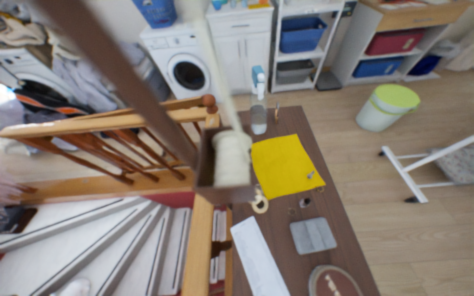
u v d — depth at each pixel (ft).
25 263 4.659
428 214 3.528
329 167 4.389
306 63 6.421
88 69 4.647
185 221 6.820
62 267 4.529
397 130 4.969
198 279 1.131
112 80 0.339
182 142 0.598
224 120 5.829
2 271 4.581
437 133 4.790
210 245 1.273
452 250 3.126
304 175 1.531
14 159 5.455
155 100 0.436
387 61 5.681
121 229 5.290
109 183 4.588
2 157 5.555
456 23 5.934
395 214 3.577
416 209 3.606
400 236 3.326
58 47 4.176
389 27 4.558
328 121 5.414
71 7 0.245
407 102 4.066
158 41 4.288
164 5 3.917
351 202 3.800
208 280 1.146
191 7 0.264
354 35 5.492
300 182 1.491
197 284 1.115
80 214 4.767
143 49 6.006
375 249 3.227
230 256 3.324
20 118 5.567
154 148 5.277
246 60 5.279
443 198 3.701
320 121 5.442
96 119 2.306
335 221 1.279
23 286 4.332
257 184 1.516
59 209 4.914
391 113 4.196
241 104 6.306
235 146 0.825
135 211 5.332
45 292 4.447
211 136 0.894
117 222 5.163
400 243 3.255
